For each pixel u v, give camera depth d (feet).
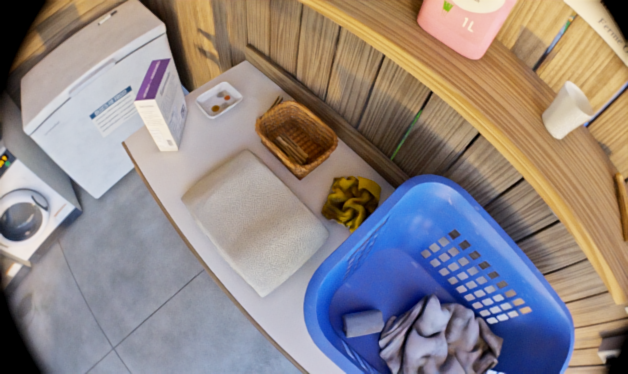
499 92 0.989
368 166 2.775
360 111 2.459
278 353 4.509
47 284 4.085
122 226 4.978
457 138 1.864
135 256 4.795
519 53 1.150
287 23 2.331
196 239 2.286
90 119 3.704
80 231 4.744
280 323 2.109
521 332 1.861
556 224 1.554
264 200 2.313
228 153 2.646
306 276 2.290
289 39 2.471
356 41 1.951
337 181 2.551
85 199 5.041
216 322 4.579
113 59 3.333
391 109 2.171
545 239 1.696
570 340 1.392
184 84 6.152
